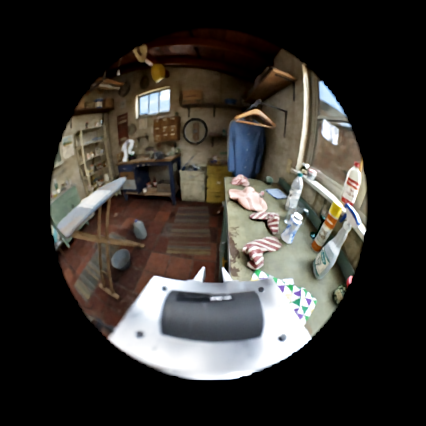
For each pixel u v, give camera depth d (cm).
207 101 185.8
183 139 226.9
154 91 180.8
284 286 28.8
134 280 104.4
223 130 202.4
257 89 96.5
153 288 9.0
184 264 132.1
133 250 139.2
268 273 34.1
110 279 82.0
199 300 6.4
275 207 69.1
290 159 84.5
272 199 77.7
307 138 65.0
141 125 211.4
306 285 26.9
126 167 203.9
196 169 223.6
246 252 39.6
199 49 88.4
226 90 171.0
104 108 150.6
